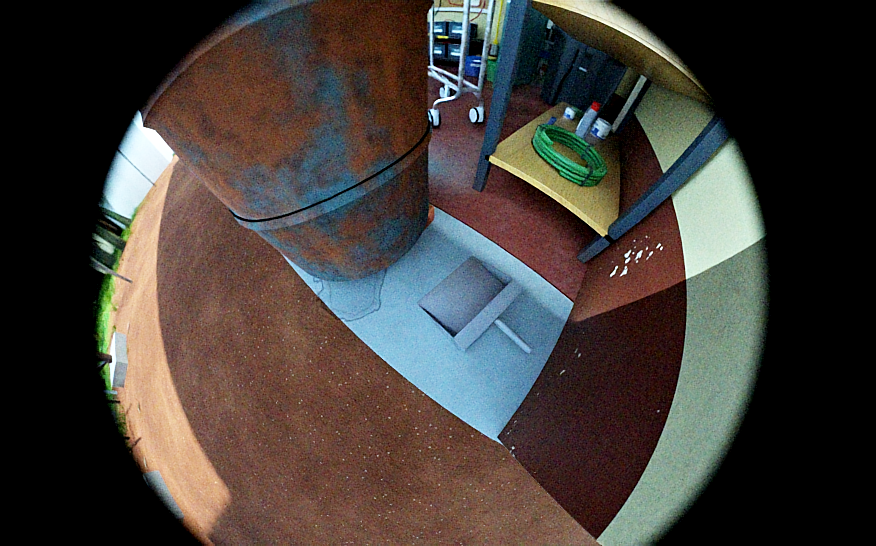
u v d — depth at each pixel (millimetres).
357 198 284
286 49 66
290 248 356
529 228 684
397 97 193
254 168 163
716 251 103
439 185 752
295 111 130
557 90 1064
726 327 67
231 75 56
